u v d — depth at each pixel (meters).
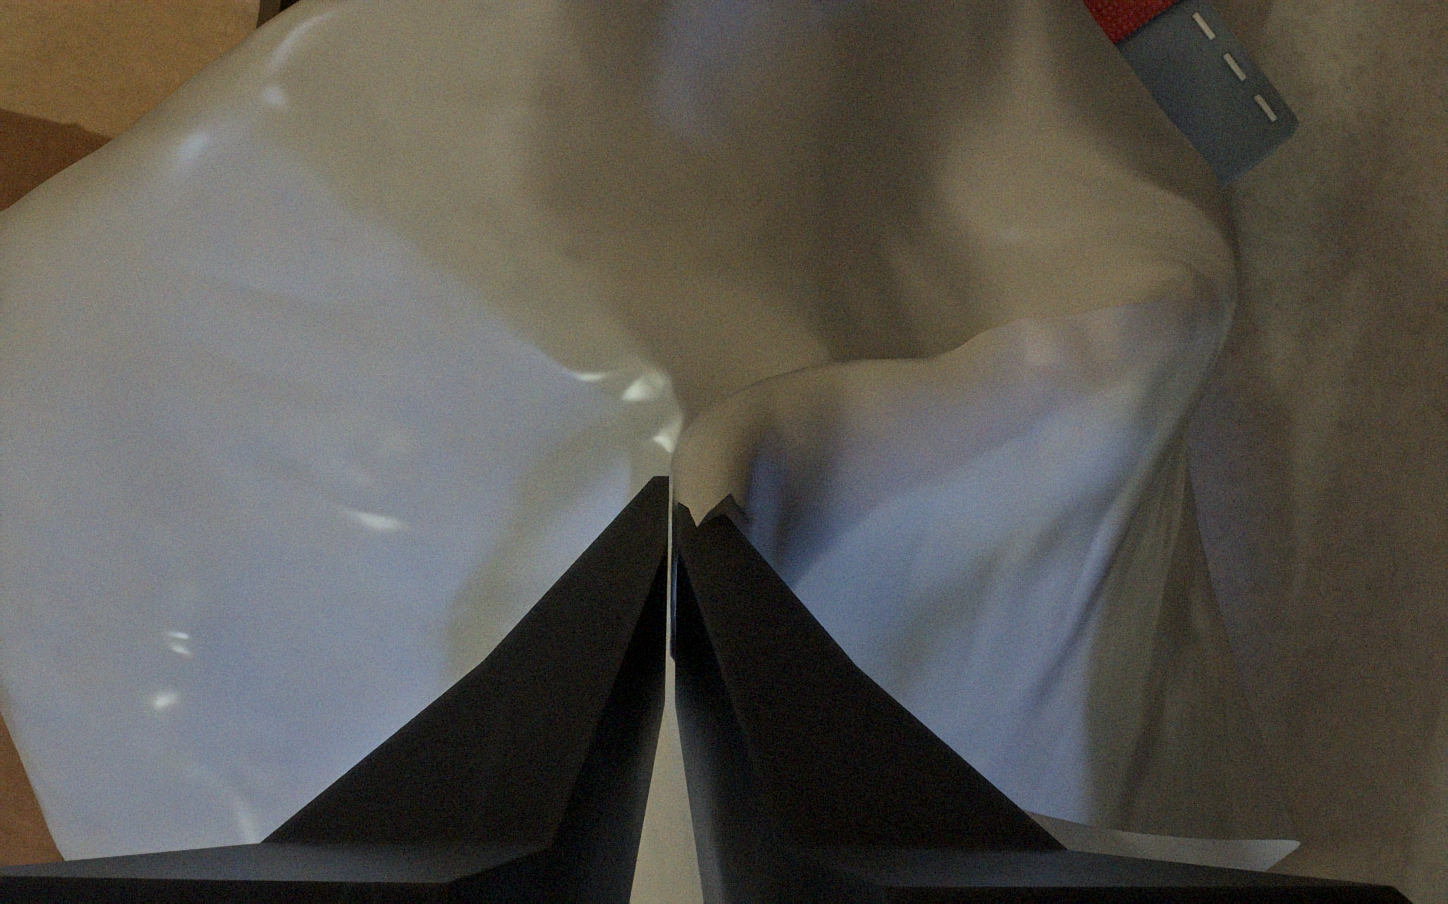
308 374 0.143
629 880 0.107
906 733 0.084
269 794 0.184
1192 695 0.202
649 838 0.184
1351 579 0.263
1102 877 0.056
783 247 0.138
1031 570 0.143
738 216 0.136
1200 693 0.205
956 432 0.127
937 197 0.157
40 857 0.212
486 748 0.081
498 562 0.159
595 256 0.133
